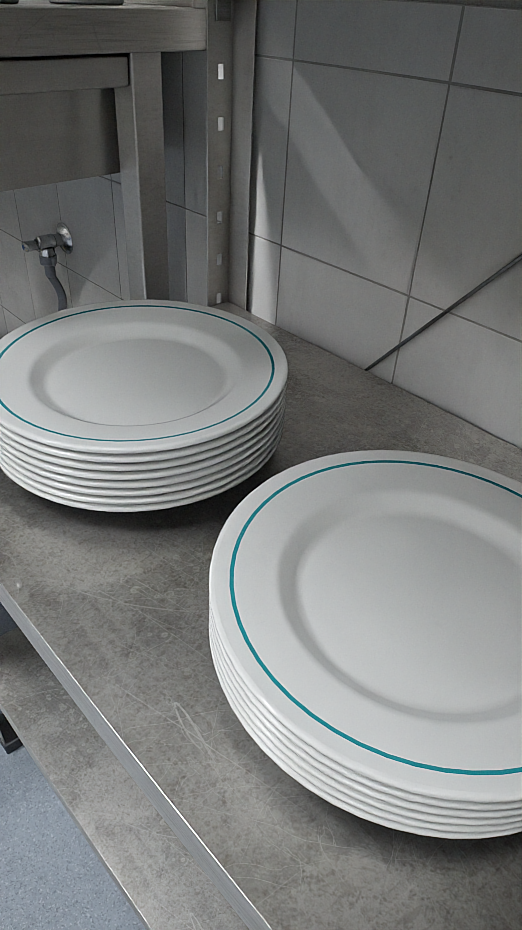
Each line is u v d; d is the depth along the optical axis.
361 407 0.614
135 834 0.630
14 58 0.595
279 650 0.319
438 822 0.274
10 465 0.461
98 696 0.356
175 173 0.801
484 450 0.566
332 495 0.421
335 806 0.313
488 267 0.539
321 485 0.425
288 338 0.726
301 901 0.279
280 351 0.536
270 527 0.391
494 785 0.264
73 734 0.712
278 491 0.415
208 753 0.333
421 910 0.277
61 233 1.076
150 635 0.391
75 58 0.620
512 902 0.281
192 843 0.311
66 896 0.752
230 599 0.341
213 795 0.315
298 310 0.734
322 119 0.604
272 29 0.604
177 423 0.453
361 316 0.667
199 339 0.573
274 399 0.475
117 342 0.573
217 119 0.667
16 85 0.595
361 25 0.535
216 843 0.297
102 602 0.410
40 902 0.745
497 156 0.495
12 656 0.790
